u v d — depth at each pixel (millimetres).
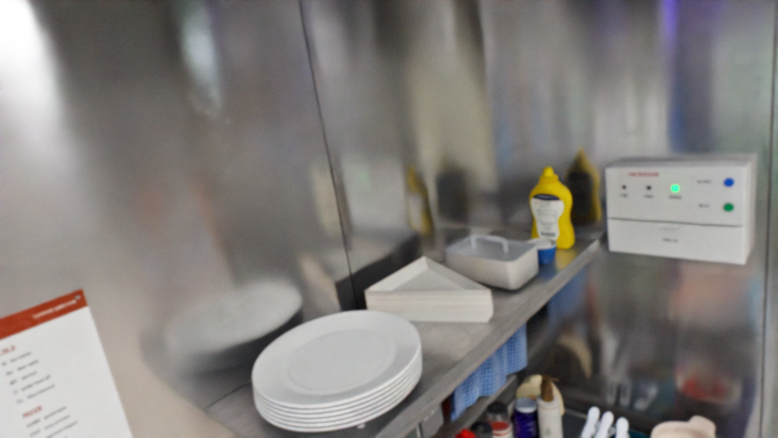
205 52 742
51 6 597
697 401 1193
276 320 863
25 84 583
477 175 1306
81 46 623
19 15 575
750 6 918
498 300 971
